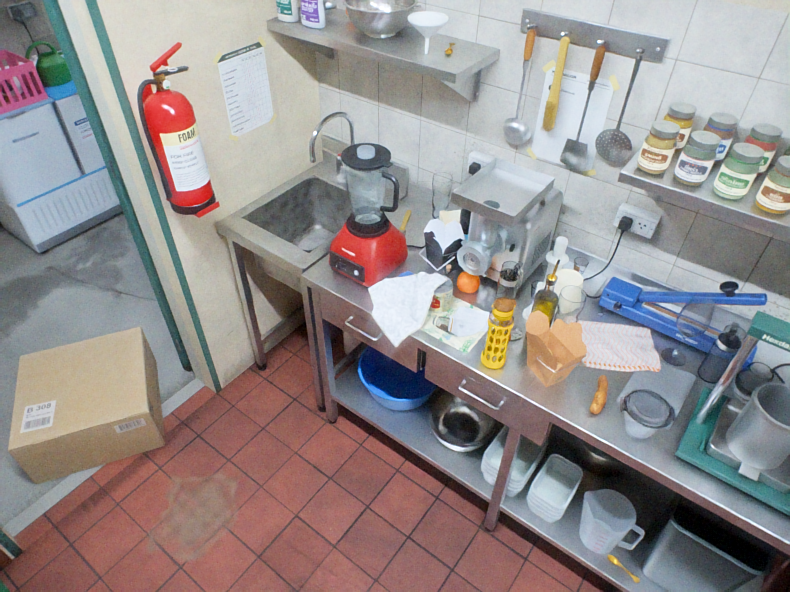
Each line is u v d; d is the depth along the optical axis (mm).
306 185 2397
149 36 1655
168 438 2445
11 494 2248
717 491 1339
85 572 2030
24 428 2173
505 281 1673
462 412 2260
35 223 3251
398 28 1765
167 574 2026
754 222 1295
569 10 1556
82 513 2192
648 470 1396
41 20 3291
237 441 2436
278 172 2340
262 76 2055
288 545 2106
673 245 1744
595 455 2016
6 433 2458
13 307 3043
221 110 1975
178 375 2704
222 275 2328
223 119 1998
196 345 2430
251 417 2528
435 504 2230
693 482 1356
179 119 1661
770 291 1638
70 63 1711
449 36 1820
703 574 1618
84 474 2315
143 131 1767
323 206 2473
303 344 2858
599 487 2053
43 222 3286
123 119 1705
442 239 1940
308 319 2147
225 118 2004
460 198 1576
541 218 1697
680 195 1366
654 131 1358
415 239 2068
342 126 2357
